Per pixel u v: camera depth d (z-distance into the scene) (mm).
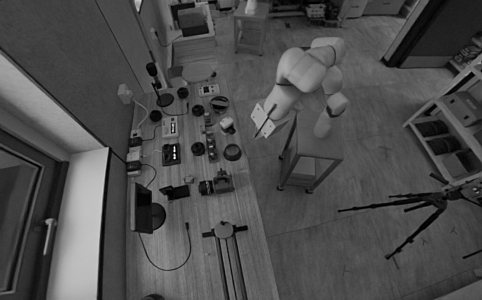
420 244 1527
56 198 683
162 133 1016
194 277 729
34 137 626
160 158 981
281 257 1544
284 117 572
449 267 1421
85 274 582
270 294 695
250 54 2758
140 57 1394
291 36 2991
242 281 676
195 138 1032
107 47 909
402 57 2576
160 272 736
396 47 2416
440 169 1749
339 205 1731
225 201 876
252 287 709
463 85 1731
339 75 746
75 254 612
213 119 1086
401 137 2063
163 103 1136
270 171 1908
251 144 2050
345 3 3054
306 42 2911
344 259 1512
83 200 707
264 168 1924
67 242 631
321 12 2890
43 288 544
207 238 802
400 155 1954
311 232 1631
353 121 2174
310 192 1756
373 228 1618
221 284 716
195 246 786
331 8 2975
